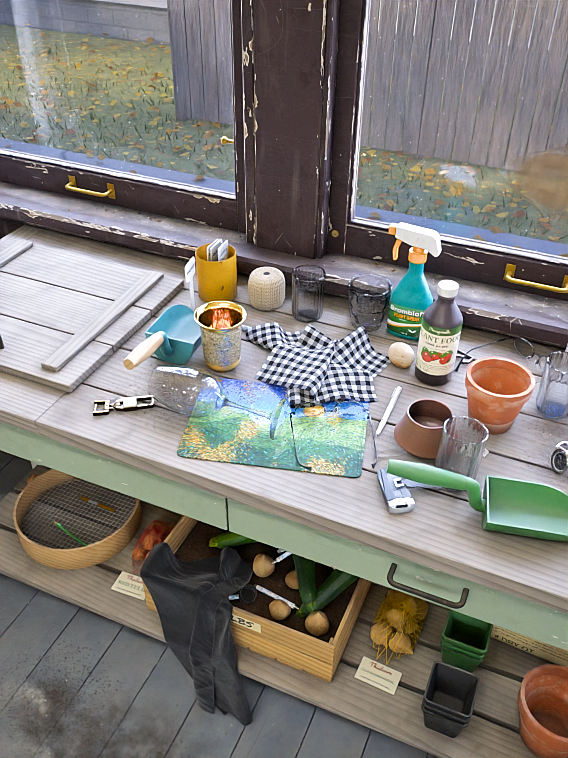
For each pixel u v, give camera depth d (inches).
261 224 61.08
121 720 66.83
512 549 40.06
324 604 62.62
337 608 64.24
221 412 48.80
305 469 44.65
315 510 42.15
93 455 49.70
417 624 65.81
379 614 66.74
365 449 46.26
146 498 50.08
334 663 60.45
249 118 56.17
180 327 56.20
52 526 74.53
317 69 51.71
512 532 39.96
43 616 75.22
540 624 41.32
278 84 53.51
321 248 60.32
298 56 51.73
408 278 53.20
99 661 71.36
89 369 51.59
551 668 57.02
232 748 64.83
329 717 67.15
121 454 46.28
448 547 40.13
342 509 42.23
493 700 60.39
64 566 70.04
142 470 48.39
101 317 55.70
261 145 56.90
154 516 75.71
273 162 57.32
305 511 42.16
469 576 39.68
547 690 58.13
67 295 59.06
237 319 51.73
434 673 58.00
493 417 46.12
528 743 56.51
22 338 54.17
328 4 49.06
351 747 65.01
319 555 45.91
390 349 52.80
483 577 39.27
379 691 60.89
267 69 53.20
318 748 64.91
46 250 65.01
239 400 49.81
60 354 51.87
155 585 63.41
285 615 62.25
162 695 68.65
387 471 40.72
